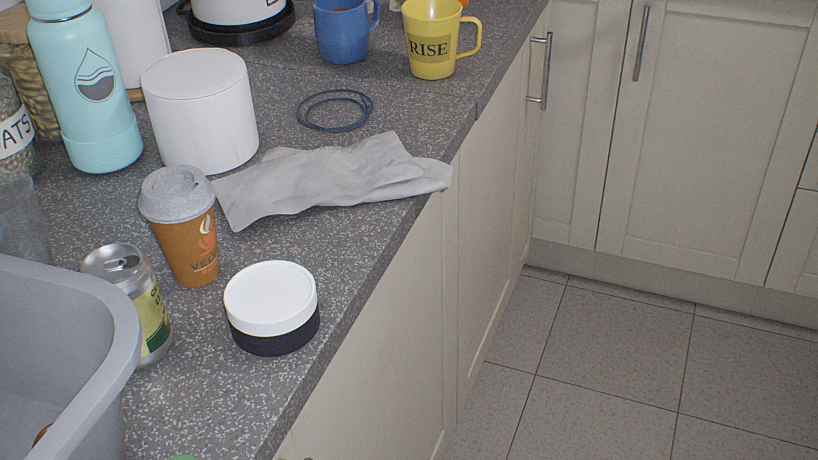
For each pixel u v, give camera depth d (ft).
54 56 3.049
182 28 4.491
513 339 6.625
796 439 5.789
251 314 2.533
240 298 2.591
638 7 5.322
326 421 3.086
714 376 6.258
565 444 5.820
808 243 5.915
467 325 5.021
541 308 6.891
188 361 2.579
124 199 3.266
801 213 5.790
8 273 2.200
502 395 6.182
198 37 4.340
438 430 4.988
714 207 6.045
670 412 6.008
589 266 7.062
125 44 3.741
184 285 2.844
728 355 6.418
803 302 6.475
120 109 3.297
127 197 3.276
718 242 6.218
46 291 2.183
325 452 3.147
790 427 5.870
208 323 2.708
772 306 6.609
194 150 3.290
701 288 6.762
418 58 3.875
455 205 4.157
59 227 3.138
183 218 2.598
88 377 2.309
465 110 3.715
